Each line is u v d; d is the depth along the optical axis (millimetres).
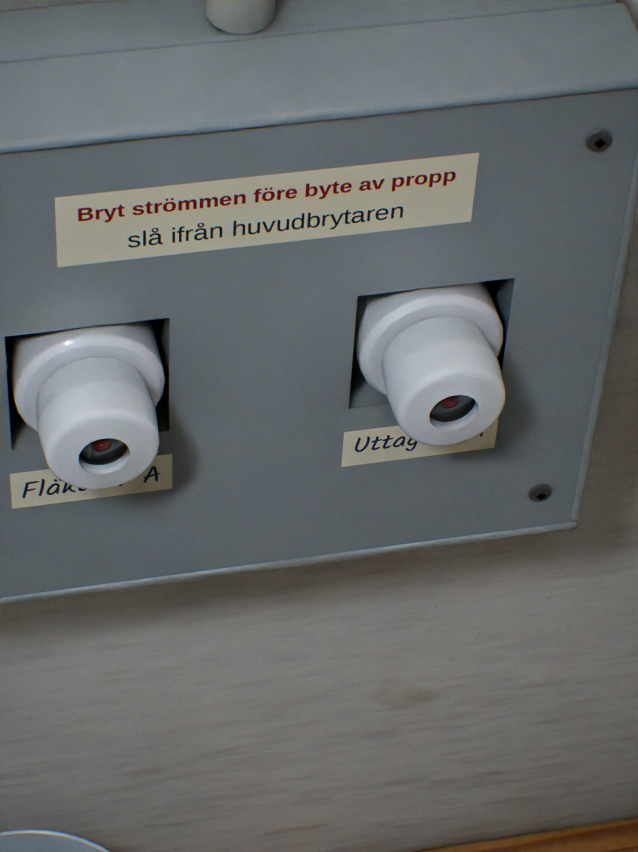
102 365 726
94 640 931
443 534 829
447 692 1001
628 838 1086
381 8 718
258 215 707
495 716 1020
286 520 807
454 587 952
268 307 735
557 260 746
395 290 741
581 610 980
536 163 715
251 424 770
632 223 740
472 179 714
